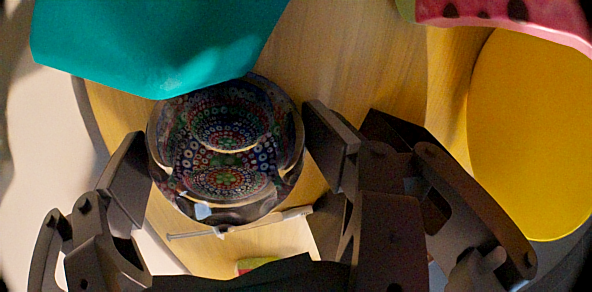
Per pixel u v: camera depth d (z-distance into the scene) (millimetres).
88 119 76
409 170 54
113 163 50
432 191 66
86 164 73
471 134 115
